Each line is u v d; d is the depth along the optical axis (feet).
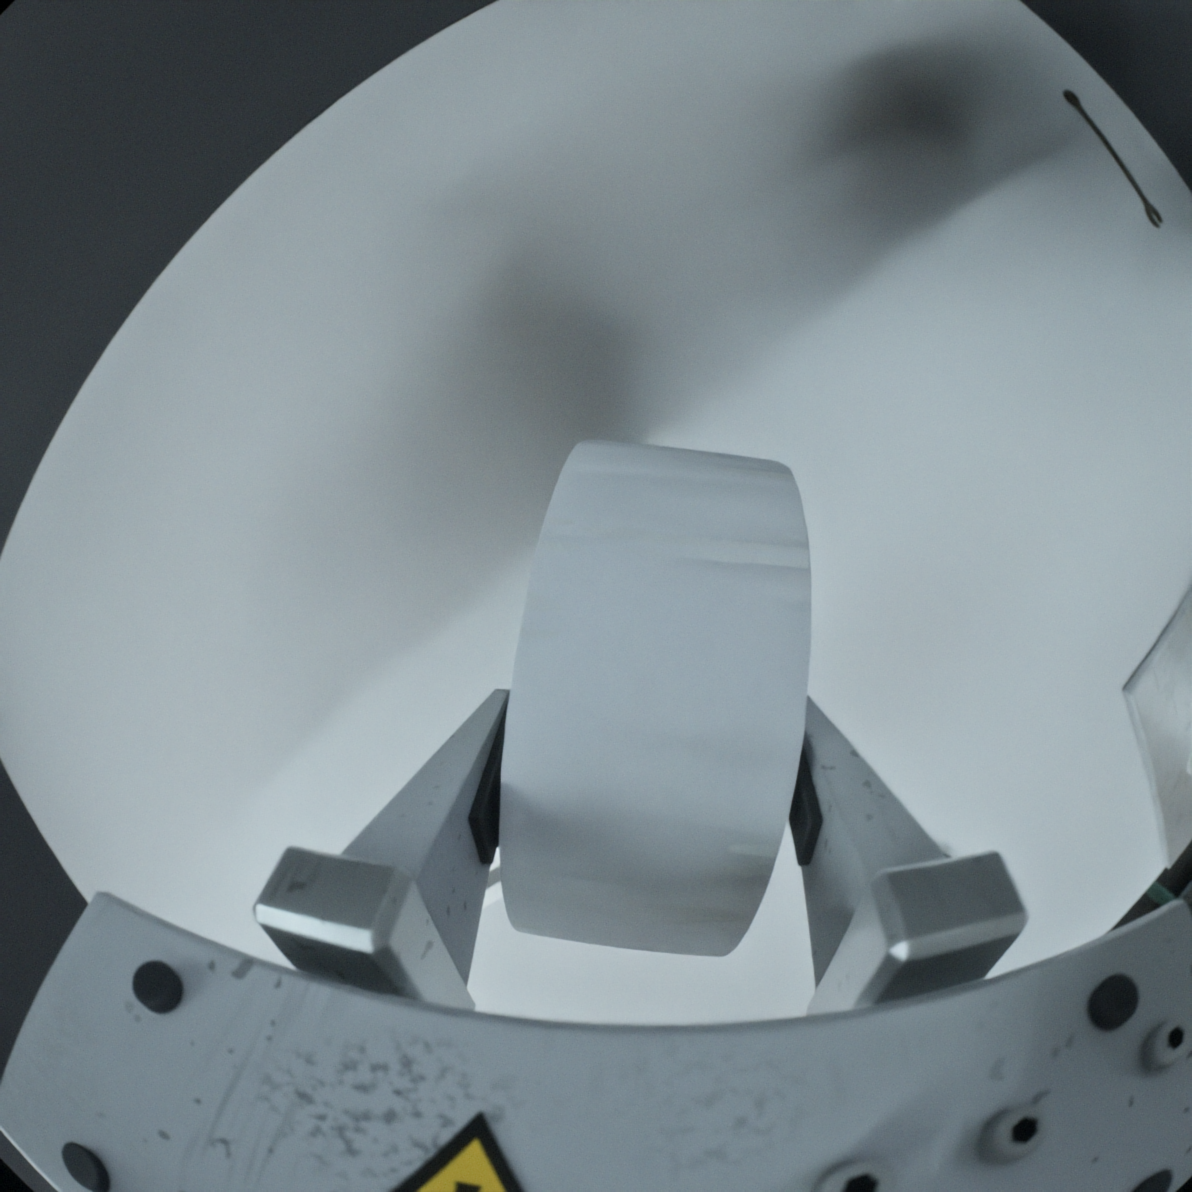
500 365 1.162
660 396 1.154
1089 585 1.142
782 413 1.146
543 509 1.189
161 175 0.872
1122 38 0.582
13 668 1.334
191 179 0.969
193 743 1.296
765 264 1.111
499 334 1.155
